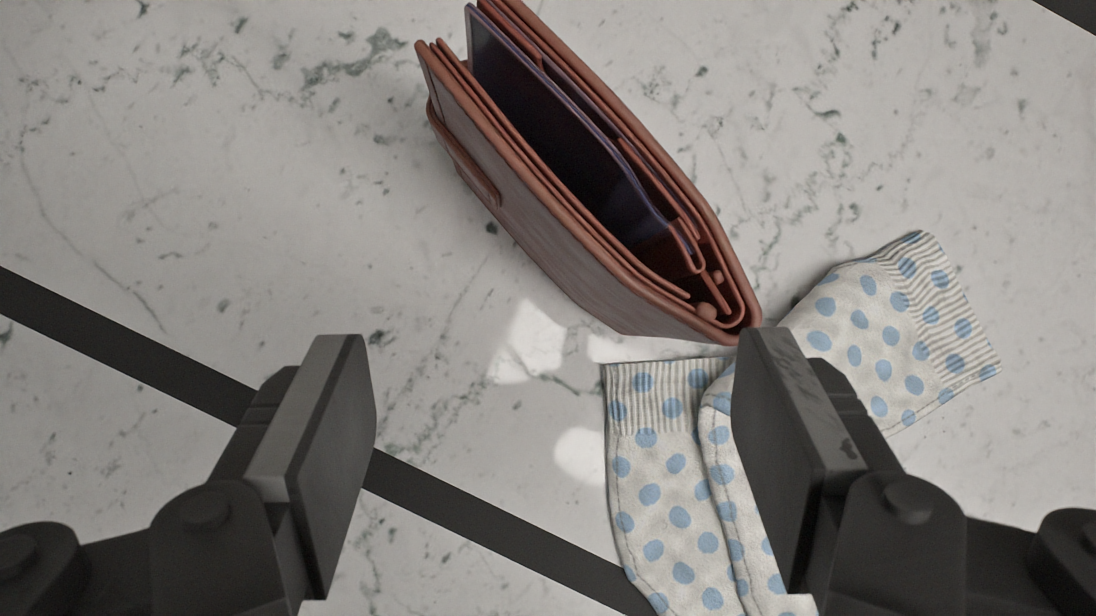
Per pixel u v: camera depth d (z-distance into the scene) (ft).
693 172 0.903
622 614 0.890
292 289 0.871
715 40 0.907
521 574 0.883
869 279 0.869
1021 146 0.930
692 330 0.498
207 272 0.866
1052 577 0.251
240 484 0.289
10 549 0.255
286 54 0.875
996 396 0.923
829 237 0.913
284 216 0.872
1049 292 0.929
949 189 0.923
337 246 0.875
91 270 0.858
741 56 0.909
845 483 0.298
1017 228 0.928
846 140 0.916
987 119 0.927
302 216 0.873
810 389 0.341
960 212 0.924
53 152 0.857
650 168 0.494
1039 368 0.927
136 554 0.280
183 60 0.867
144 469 0.858
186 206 0.865
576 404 0.890
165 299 0.862
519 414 0.886
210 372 0.864
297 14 0.876
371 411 0.421
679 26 0.905
